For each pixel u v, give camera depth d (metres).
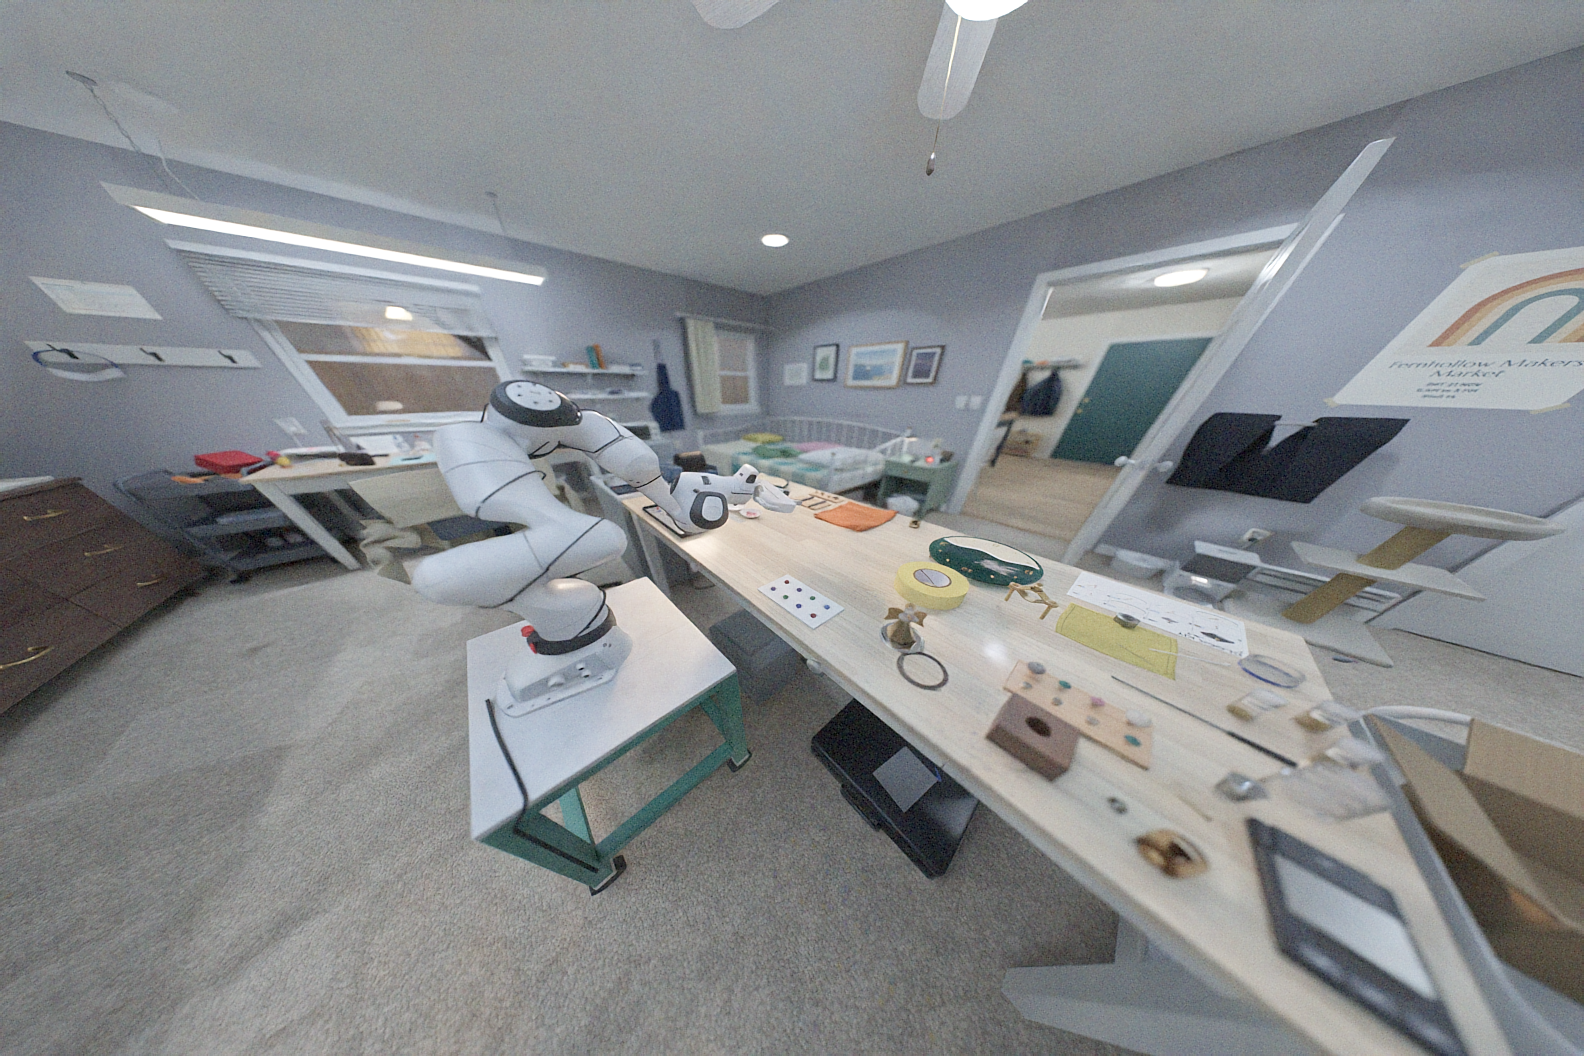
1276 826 0.308
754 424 3.940
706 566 0.776
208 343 1.574
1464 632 1.312
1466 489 1.197
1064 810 0.330
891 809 0.742
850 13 0.808
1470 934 0.274
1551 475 1.090
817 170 1.392
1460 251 1.061
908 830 0.707
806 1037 0.522
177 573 1.491
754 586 0.699
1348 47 0.880
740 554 0.833
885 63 0.932
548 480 1.422
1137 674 0.489
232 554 1.897
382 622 1.429
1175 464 1.699
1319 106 1.063
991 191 1.531
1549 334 1.018
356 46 0.895
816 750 0.885
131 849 0.727
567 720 0.510
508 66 0.948
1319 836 0.312
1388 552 1.213
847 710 0.970
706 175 1.429
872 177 1.435
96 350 1.414
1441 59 0.910
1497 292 1.046
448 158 1.333
